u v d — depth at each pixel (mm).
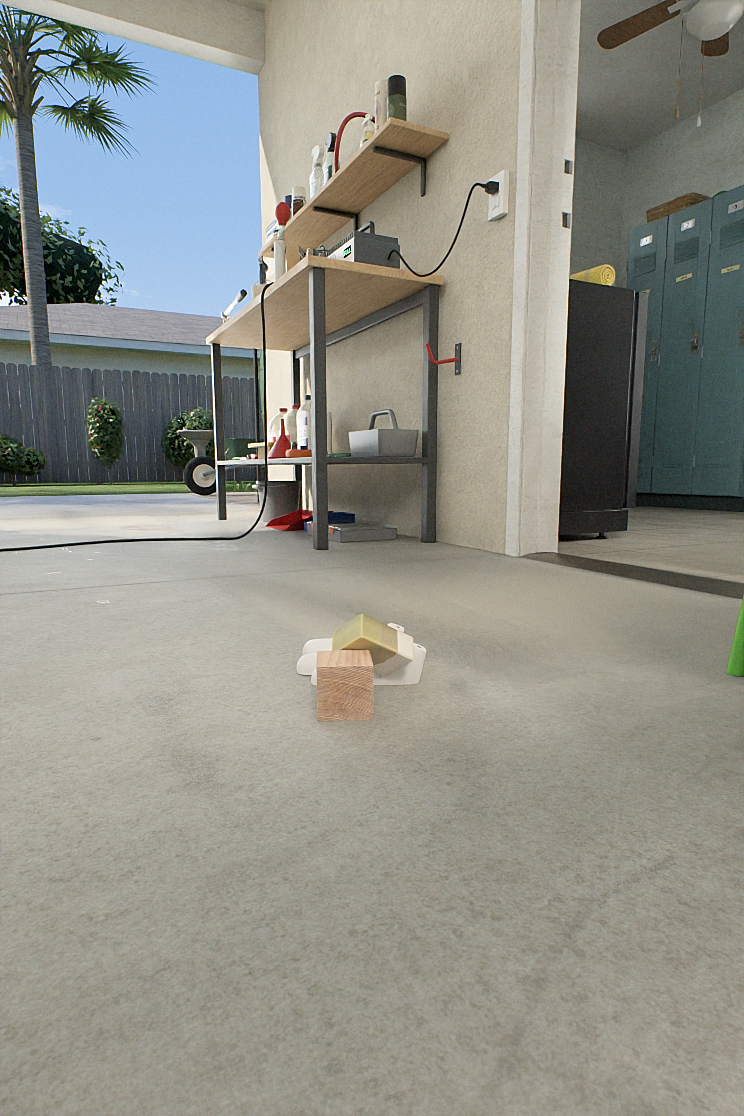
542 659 890
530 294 1789
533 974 338
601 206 4746
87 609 1212
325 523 2068
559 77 1721
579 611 1185
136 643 977
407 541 2310
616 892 403
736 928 371
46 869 427
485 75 1889
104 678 815
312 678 791
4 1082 279
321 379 1996
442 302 2172
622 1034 302
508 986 330
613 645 959
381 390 2607
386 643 730
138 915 383
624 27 3003
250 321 2658
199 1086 277
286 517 2932
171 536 2497
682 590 1384
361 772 562
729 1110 266
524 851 446
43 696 751
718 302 3741
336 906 391
